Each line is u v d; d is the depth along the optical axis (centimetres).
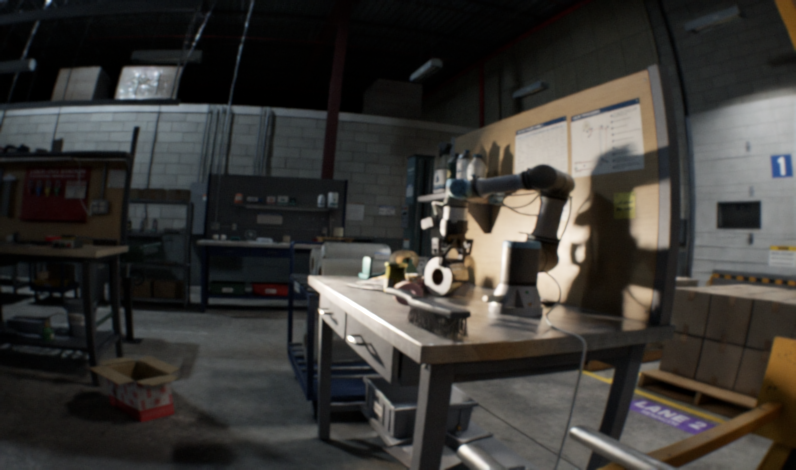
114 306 269.8
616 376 97.0
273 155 714.6
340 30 684.9
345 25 686.5
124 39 858.4
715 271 435.5
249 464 153.2
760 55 354.3
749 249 403.0
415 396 191.2
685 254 505.0
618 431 95.2
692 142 480.4
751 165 396.2
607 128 109.0
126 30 808.4
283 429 192.6
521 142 148.9
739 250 416.9
